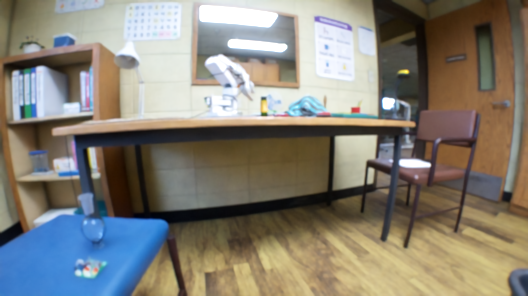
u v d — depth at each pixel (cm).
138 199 126.4
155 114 122.1
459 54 153.8
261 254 103.4
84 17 94.2
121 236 41.4
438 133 118.6
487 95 133.2
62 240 35.1
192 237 118.6
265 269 91.1
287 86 145.2
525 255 60.7
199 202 140.5
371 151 183.8
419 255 87.9
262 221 142.1
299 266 92.5
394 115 95.6
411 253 90.9
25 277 21.3
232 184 146.1
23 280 20.5
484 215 113.1
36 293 19.3
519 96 111.9
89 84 88.9
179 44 119.1
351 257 95.9
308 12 142.3
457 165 172.0
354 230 123.1
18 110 70.9
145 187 119.9
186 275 84.4
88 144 53.7
